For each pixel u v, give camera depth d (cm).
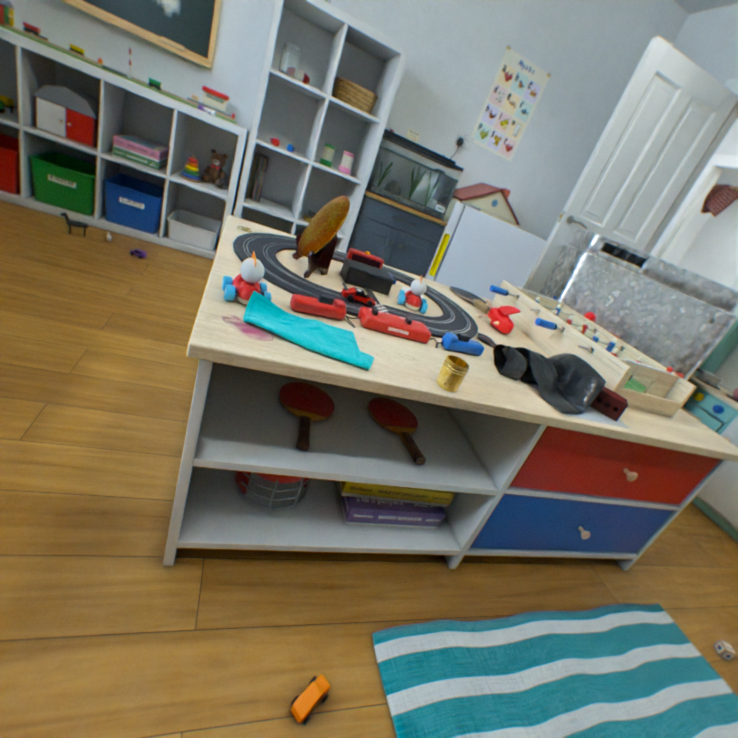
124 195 227.5
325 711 73.8
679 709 100.9
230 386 96.1
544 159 315.8
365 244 276.5
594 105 304.6
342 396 110.9
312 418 94.8
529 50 275.9
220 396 91.5
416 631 92.3
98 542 84.4
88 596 75.6
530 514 109.4
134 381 130.9
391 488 104.1
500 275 185.9
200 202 273.4
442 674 86.4
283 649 80.0
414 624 93.6
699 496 205.0
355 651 84.6
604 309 191.7
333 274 119.1
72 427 106.7
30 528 82.0
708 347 182.7
